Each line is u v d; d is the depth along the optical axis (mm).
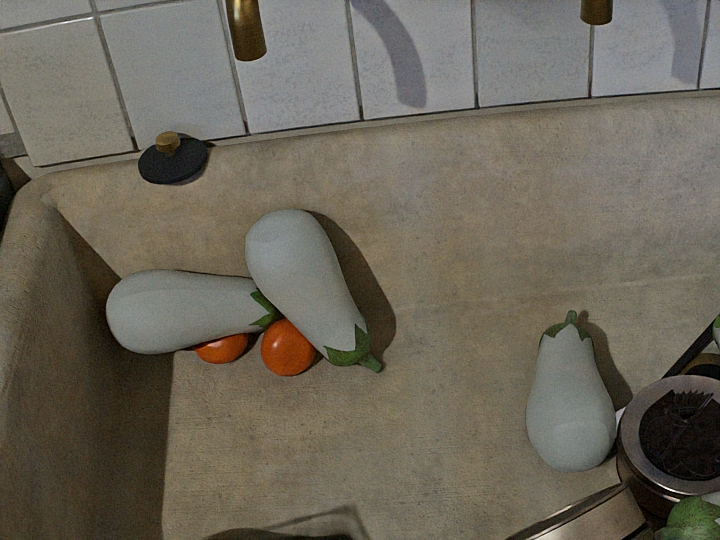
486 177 885
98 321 916
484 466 868
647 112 876
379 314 982
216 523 832
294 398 918
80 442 825
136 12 749
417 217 907
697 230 969
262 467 869
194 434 892
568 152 878
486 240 940
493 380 929
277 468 868
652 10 825
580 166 891
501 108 894
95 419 872
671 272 1007
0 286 749
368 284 958
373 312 982
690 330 966
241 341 933
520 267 972
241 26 577
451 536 823
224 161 843
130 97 808
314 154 850
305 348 914
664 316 978
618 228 953
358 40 806
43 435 744
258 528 829
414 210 901
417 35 811
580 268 985
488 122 868
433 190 887
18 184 863
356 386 926
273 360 904
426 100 863
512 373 934
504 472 863
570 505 801
